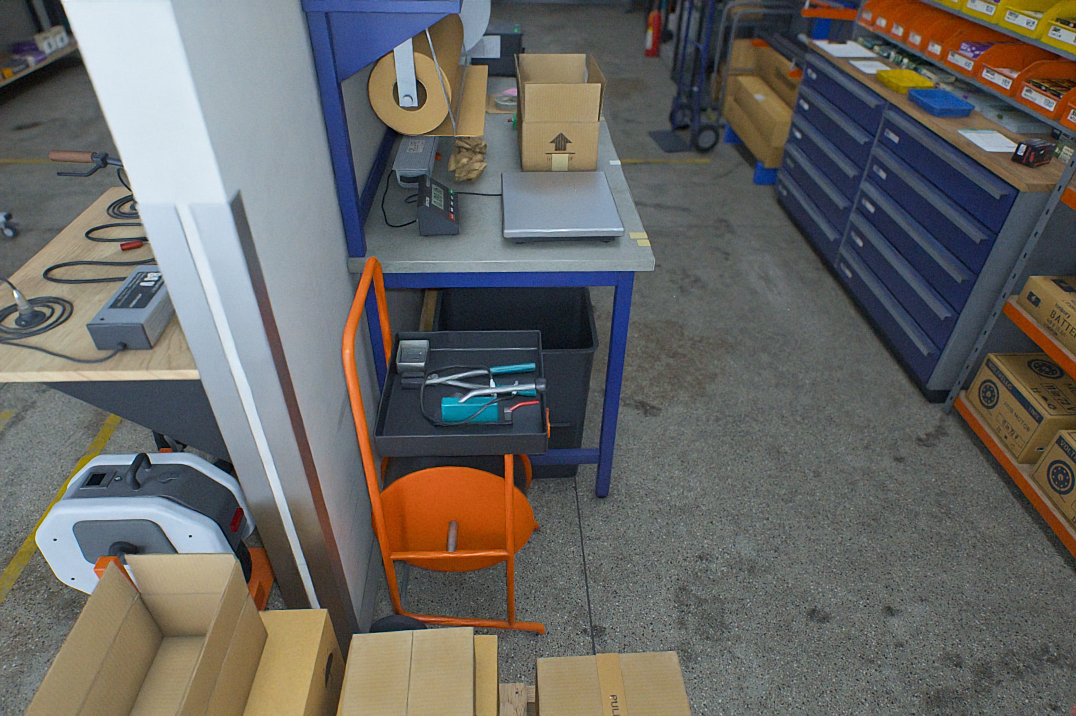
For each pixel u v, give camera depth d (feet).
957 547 6.782
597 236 5.513
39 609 6.067
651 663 4.680
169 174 2.951
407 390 5.021
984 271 7.379
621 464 7.602
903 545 6.790
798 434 8.040
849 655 5.858
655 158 14.946
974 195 7.502
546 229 5.384
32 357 3.712
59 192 13.007
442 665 4.054
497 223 5.820
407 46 4.615
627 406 8.383
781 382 8.810
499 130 7.668
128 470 4.899
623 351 5.997
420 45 4.912
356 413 4.245
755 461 7.676
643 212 12.765
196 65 2.763
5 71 16.459
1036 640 6.000
